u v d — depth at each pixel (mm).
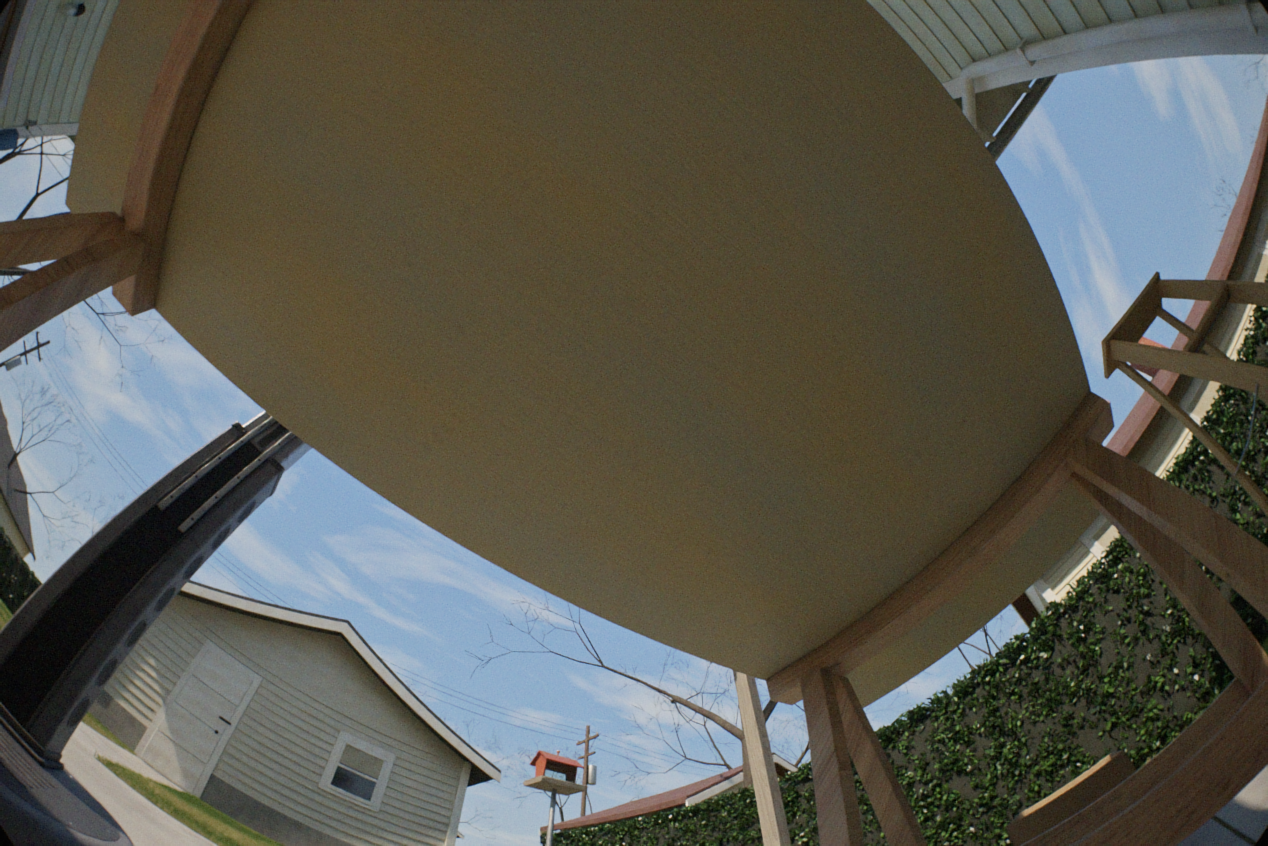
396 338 368
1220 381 377
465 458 430
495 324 365
